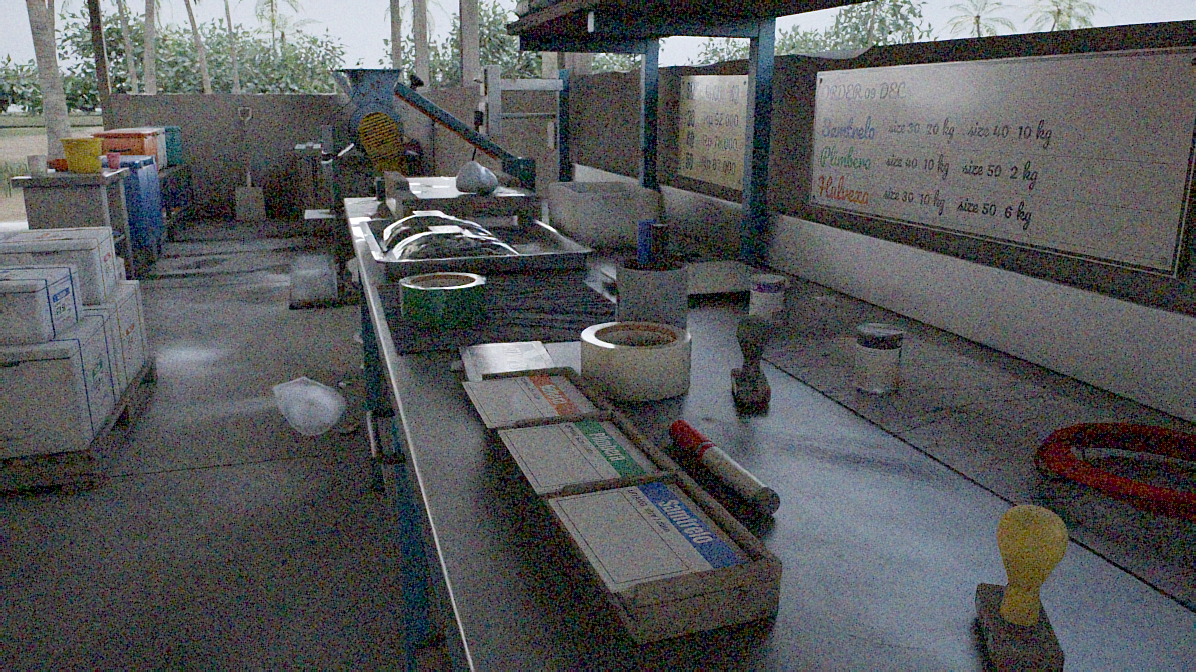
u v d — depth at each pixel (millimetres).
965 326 970
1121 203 791
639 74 1995
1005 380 822
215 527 2304
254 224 8006
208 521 2336
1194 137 717
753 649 416
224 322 4448
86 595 1973
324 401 3287
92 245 2905
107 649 1778
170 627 1859
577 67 2676
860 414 730
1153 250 763
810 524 541
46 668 1712
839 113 1219
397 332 981
